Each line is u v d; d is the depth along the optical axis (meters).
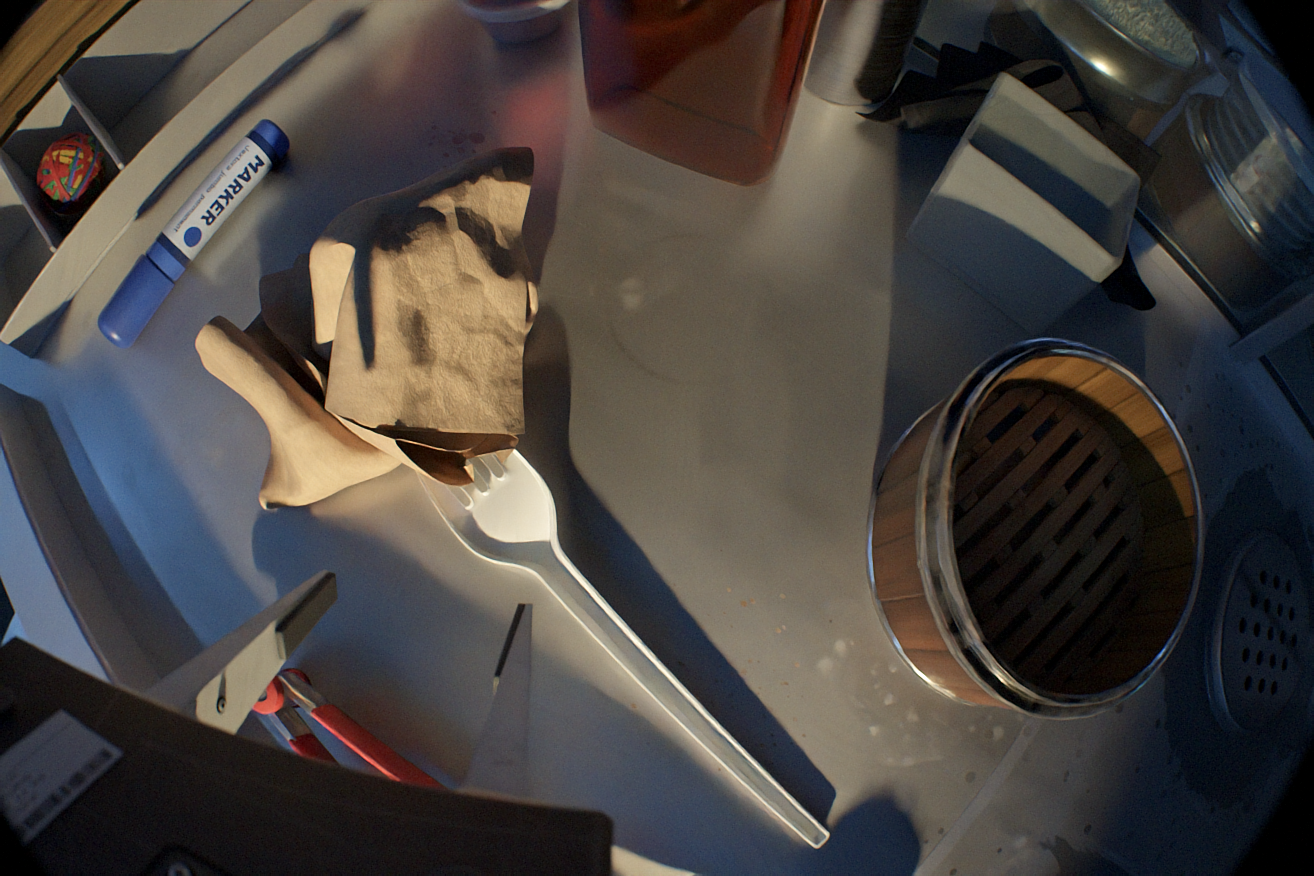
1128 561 0.212
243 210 0.287
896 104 0.299
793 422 0.255
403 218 0.193
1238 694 0.207
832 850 0.208
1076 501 0.219
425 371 0.204
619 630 0.231
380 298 0.186
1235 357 0.266
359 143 0.296
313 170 0.292
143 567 0.236
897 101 0.299
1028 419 0.228
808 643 0.232
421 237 0.195
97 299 0.275
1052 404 0.230
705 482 0.248
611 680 0.228
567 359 0.262
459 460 0.231
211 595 0.234
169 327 0.269
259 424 0.255
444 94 0.304
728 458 0.251
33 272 0.280
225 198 0.270
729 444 0.252
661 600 0.236
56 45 0.238
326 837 0.053
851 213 0.282
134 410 0.257
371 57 0.315
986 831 0.207
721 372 0.260
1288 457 0.249
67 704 0.055
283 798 0.056
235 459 0.250
